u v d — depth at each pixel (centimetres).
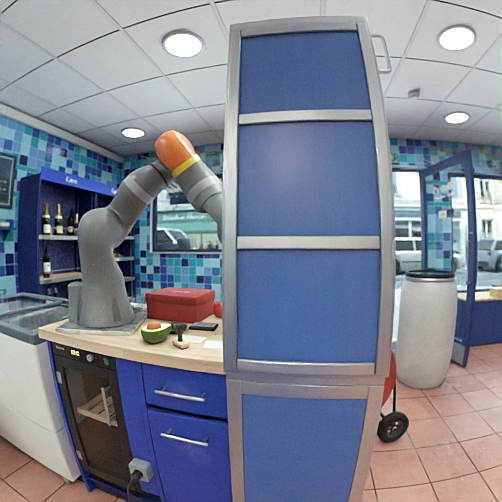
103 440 102.5
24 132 205.2
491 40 108.7
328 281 58.9
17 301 155.6
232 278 61.8
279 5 119.2
